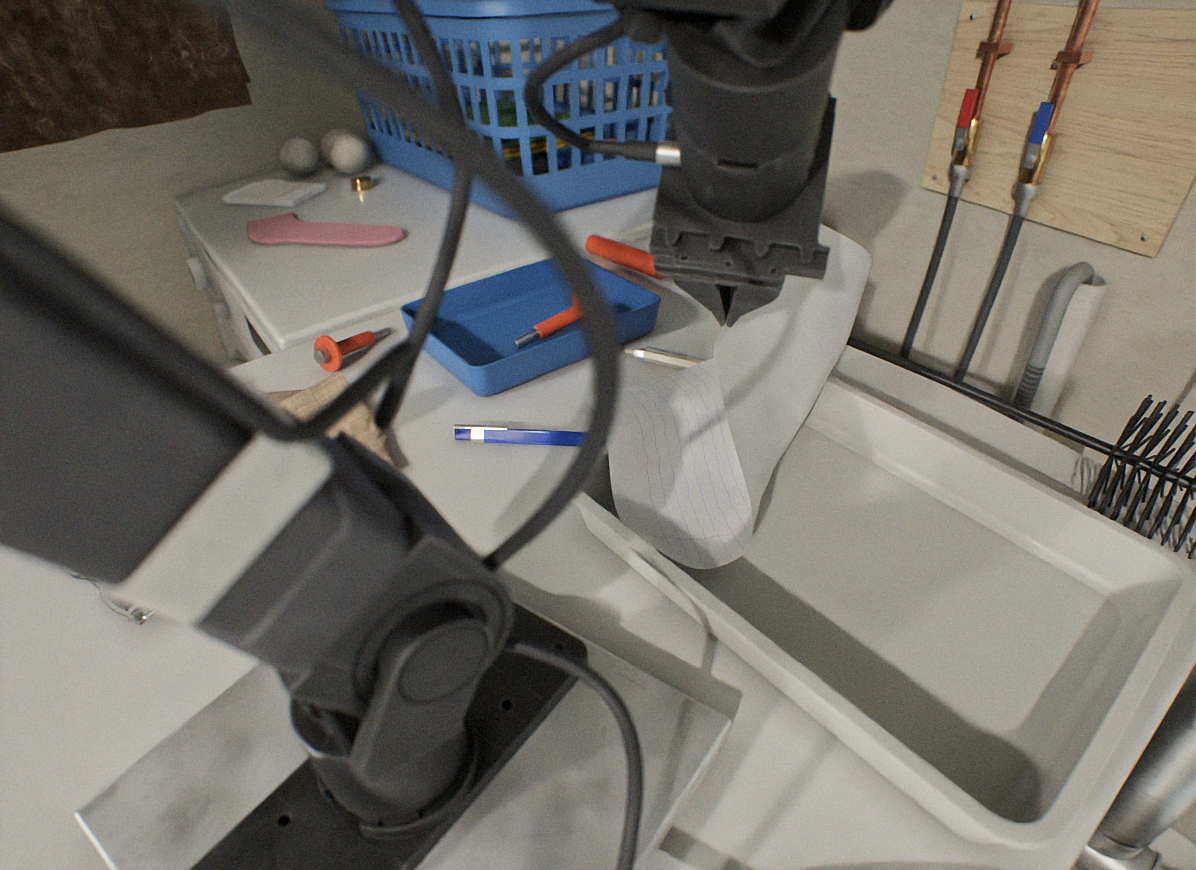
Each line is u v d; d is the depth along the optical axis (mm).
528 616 354
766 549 420
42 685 345
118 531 141
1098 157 790
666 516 423
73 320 120
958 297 1040
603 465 440
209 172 1134
